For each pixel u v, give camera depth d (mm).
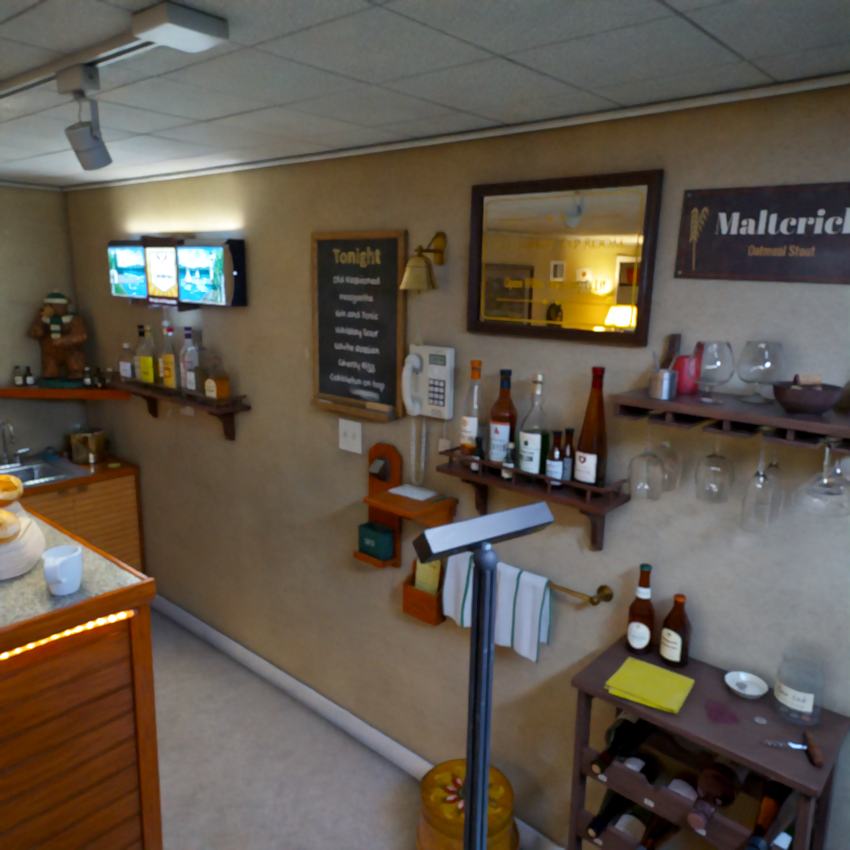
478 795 789
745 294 1573
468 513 2210
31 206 3643
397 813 2388
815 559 1560
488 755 792
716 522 1692
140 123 1993
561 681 2068
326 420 2607
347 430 2527
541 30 1159
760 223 1529
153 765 1849
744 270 1563
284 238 2610
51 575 1577
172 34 1125
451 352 2131
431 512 2127
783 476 1577
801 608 1595
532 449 1887
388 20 1126
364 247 2327
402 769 2594
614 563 1891
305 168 2475
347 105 1705
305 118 1860
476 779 787
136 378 3336
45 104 1795
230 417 2999
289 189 2549
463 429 2032
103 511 3577
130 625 1739
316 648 2863
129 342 3537
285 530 2886
